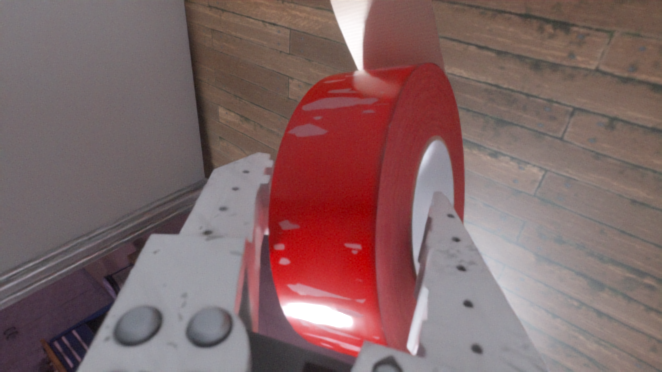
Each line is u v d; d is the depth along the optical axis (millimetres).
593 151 196
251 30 316
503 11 197
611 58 177
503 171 230
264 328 2561
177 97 391
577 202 211
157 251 67
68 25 294
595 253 215
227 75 360
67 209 350
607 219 205
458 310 72
